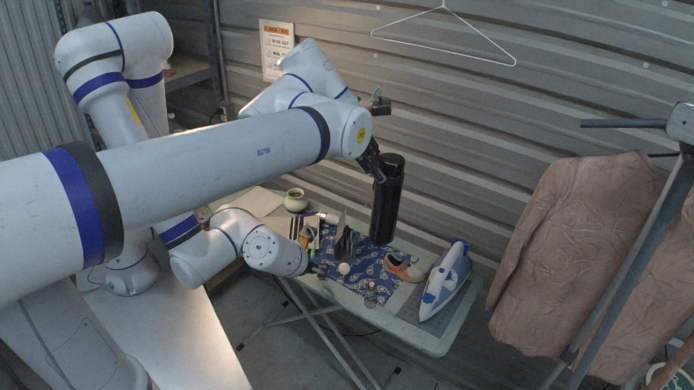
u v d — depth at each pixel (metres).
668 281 0.709
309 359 1.944
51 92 1.909
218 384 1.008
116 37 0.825
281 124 0.564
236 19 1.483
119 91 0.831
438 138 1.231
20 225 0.280
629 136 0.890
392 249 1.392
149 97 0.980
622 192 0.690
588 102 0.922
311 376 1.866
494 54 1.003
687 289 0.689
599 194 0.719
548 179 0.786
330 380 1.851
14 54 1.664
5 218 0.271
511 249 0.891
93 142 2.052
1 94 1.676
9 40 1.620
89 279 1.289
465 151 1.195
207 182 0.454
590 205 0.740
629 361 0.852
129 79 0.924
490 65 1.025
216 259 0.915
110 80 0.805
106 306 1.199
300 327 2.106
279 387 1.810
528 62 0.961
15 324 0.420
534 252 0.863
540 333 0.952
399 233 1.529
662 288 0.724
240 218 0.996
